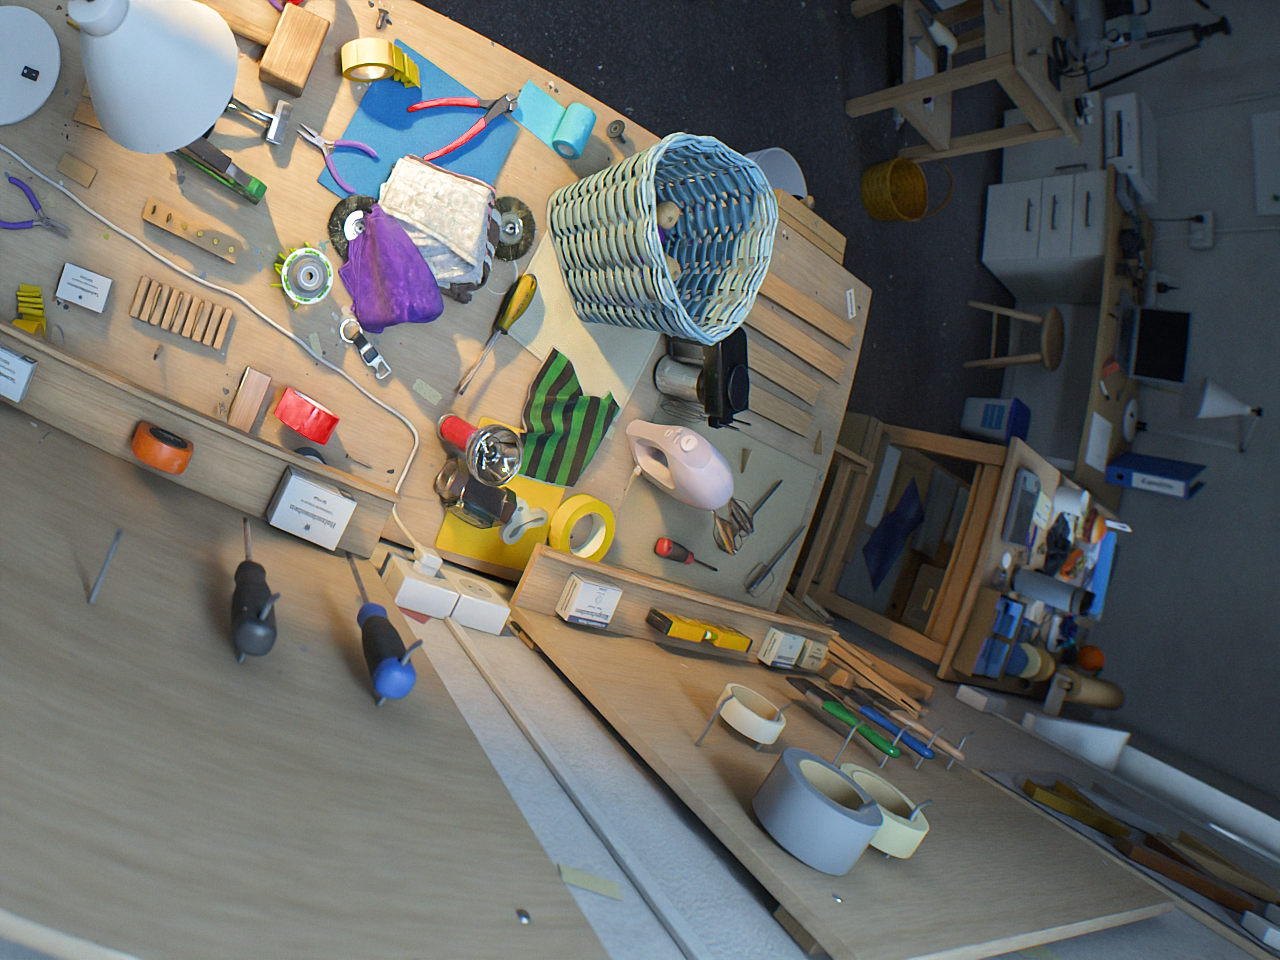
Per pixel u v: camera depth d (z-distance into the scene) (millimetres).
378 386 959
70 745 268
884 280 1854
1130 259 1085
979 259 1840
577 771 408
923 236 1867
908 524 1521
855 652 802
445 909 212
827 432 941
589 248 850
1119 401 1068
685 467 781
